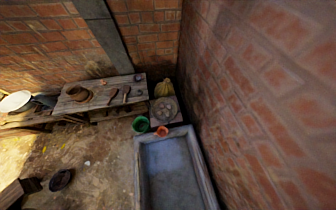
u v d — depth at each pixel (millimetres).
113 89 1144
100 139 1452
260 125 352
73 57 1032
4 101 1117
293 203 293
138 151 891
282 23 245
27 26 758
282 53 257
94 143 1423
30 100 1052
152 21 901
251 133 391
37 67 1048
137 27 918
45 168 1260
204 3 537
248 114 389
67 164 1288
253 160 406
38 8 690
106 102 1093
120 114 1469
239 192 532
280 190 324
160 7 827
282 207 325
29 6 675
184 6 803
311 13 201
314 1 195
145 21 889
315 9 196
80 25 819
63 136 1461
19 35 793
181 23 944
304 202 267
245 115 404
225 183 669
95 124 1518
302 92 234
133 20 865
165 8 840
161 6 823
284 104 271
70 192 1151
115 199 1130
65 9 722
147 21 895
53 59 1011
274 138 313
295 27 225
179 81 1452
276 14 253
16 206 1064
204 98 748
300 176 265
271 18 265
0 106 1079
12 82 1137
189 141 1012
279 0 245
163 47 1152
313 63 210
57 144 1405
